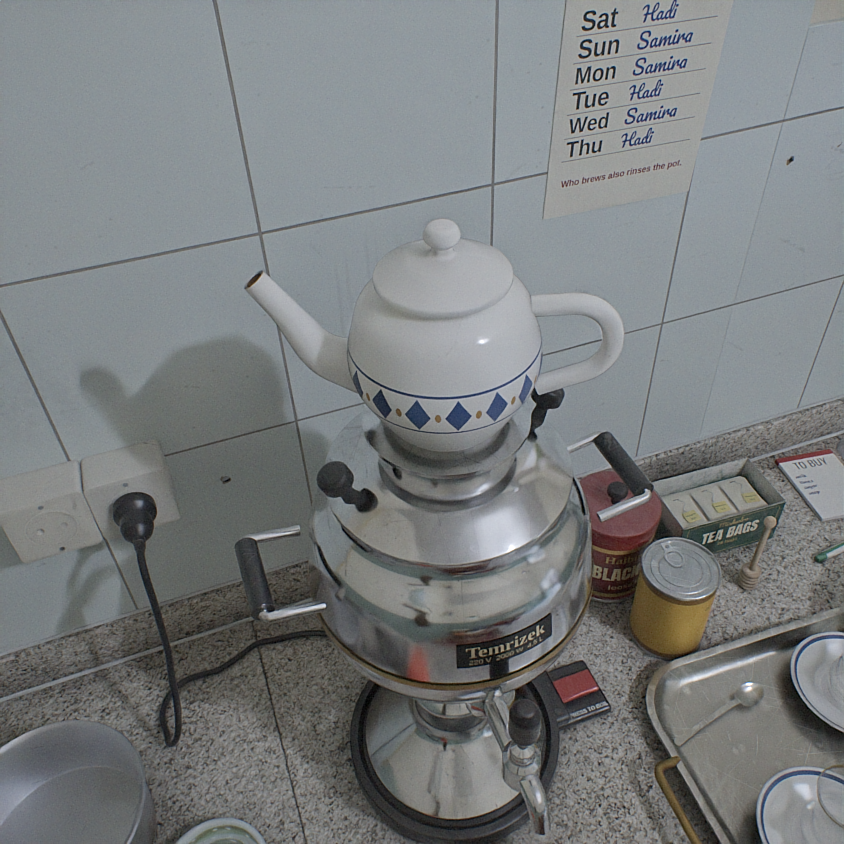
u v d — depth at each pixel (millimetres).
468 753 743
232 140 599
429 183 676
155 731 840
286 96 593
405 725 767
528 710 528
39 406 682
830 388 1062
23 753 769
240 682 876
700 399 984
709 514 962
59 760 797
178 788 796
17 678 863
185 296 664
